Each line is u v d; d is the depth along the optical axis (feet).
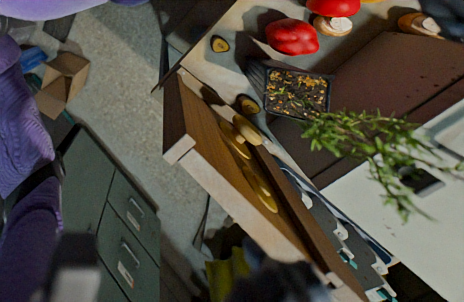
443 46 0.756
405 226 0.684
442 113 0.650
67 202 2.956
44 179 0.778
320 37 1.080
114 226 3.066
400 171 0.674
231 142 0.964
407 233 0.682
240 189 0.684
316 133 0.553
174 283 3.576
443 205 0.650
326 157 0.829
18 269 0.417
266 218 0.636
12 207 0.713
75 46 4.663
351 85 0.936
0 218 2.738
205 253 3.413
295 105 0.862
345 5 0.884
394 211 0.695
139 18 4.010
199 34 2.220
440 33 0.470
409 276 2.415
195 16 2.978
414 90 0.741
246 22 1.222
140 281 2.694
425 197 0.665
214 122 1.063
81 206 3.023
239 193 0.663
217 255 3.337
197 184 3.568
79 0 0.709
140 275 2.749
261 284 0.312
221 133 0.995
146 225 3.373
